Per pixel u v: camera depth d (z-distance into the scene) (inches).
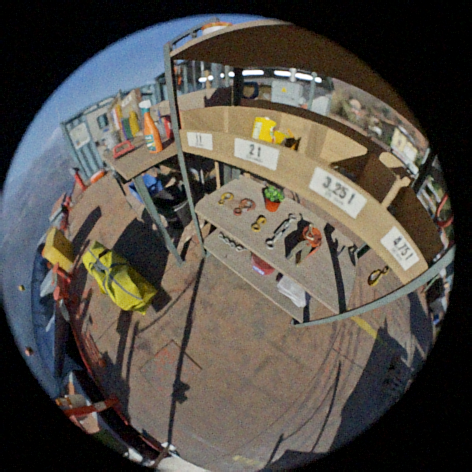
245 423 17.00
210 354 30.45
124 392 19.39
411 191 5.85
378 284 36.43
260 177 75.09
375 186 7.74
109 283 27.69
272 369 27.19
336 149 14.39
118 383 20.86
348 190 7.75
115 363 24.98
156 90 93.20
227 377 26.62
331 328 31.43
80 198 82.97
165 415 17.37
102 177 98.50
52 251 30.53
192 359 29.45
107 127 82.77
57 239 35.62
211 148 15.01
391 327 23.59
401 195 8.55
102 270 28.50
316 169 8.86
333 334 30.17
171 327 34.29
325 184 9.11
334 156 15.52
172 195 42.13
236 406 21.04
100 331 30.16
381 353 19.25
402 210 8.36
